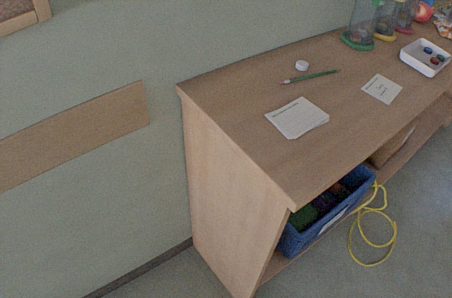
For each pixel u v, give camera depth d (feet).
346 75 2.312
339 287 3.703
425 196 4.712
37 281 2.545
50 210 2.131
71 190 2.150
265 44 2.434
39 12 1.224
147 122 2.181
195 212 3.233
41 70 1.471
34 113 1.596
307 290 3.683
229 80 2.175
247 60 2.365
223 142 1.963
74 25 1.436
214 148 2.117
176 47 1.941
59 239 2.392
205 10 1.881
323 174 1.645
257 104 2.011
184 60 2.052
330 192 3.819
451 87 5.445
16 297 2.483
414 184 4.883
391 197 4.692
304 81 2.216
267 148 1.756
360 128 1.908
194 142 2.379
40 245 2.284
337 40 2.708
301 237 2.839
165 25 1.782
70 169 2.025
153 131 2.307
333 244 4.132
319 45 2.610
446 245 4.067
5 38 1.234
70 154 1.921
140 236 3.157
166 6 1.699
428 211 4.506
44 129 1.681
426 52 2.712
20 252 2.176
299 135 1.821
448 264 3.843
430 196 4.712
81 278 2.983
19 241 2.101
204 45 2.070
